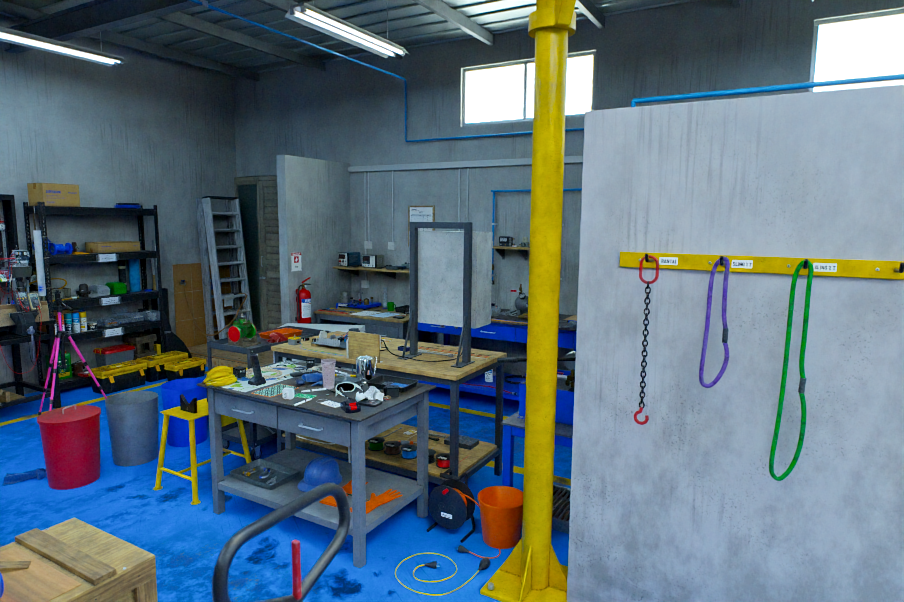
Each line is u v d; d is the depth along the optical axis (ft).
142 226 22.064
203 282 24.383
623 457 8.174
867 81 6.853
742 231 7.127
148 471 13.405
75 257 19.192
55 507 11.703
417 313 12.707
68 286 20.050
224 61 22.909
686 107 7.285
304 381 11.108
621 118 7.687
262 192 24.824
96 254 19.765
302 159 20.380
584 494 8.524
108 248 20.322
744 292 7.189
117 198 21.276
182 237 23.656
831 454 6.918
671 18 16.385
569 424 10.947
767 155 6.908
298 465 12.230
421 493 11.275
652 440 7.948
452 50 19.851
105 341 21.281
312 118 23.220
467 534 10.736
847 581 6.980
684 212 7.430
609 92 17.440
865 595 6.904
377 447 12.889
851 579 6.957
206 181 24.425
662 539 8.028
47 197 18.411
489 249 12.344
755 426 7.293
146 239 22.345
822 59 14.921
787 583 7.308
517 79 19.017
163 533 10.777
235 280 24.746
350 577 9.506
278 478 11.597
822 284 6.776
